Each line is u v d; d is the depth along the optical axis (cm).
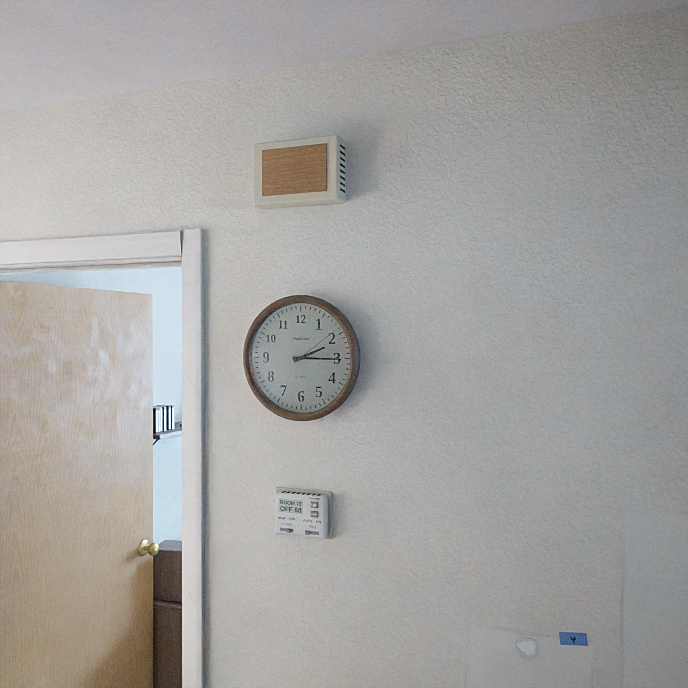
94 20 125.4
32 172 172.6
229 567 153.2
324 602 145.1
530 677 130.1
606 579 125.1
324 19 125.0
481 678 133.4
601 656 125.5
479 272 132.9
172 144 157.7
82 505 247.9
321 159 138.7
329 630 144.7
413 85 137.3
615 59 123.9
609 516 124.9
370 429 141.1
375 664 141.1
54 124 170.0
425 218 136.7
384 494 140.1
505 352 131.3
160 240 157.4
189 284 155.0
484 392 132.8
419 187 137.1
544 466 128.9
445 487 135.6
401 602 139.0
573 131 126.6
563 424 127.6
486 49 132.1
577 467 126.8
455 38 133.0
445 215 135.2
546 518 128.8
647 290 122.3
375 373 140.6
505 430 131.4
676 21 120.4
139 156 161.0
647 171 122.2
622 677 124.3
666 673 121.7
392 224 139.1
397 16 123.9
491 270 132.1
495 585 132.3
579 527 126.7
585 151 125.9
